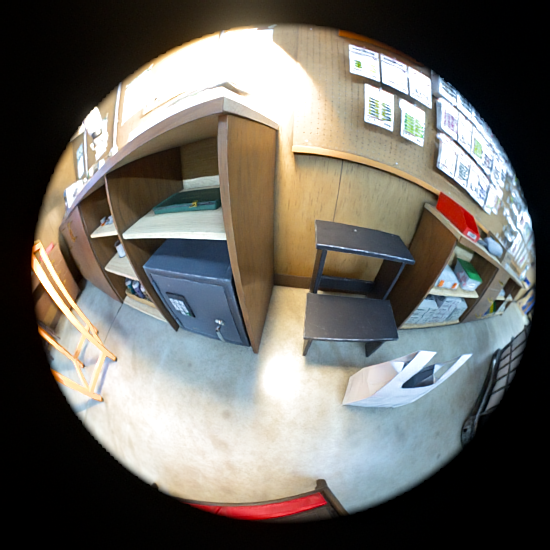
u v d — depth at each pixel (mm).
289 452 380
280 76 285
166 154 465
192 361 682
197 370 652
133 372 521
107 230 385
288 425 495
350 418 499
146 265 500
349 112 375
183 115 131
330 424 488
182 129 192
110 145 348
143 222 424
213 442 376
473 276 500
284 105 410
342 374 680
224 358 723
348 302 691
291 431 471
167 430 343
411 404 468
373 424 446
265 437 441
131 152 168
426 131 293
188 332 800
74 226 315
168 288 556
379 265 881
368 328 595
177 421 410
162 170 489
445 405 344
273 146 517
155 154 399
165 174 520
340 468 269
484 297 479
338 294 1052
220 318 627
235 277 414
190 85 256
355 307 672
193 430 400
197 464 233
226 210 297
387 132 391
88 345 455
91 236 400
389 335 564
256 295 620
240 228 366
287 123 474
